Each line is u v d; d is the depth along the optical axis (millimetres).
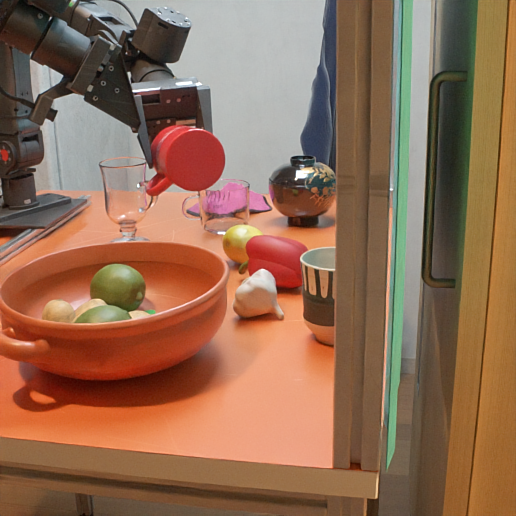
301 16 2290
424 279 1039
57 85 930
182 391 788
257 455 673
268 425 721
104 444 695
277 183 1308
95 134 2175
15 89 1289
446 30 1258
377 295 591
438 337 1280
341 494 658
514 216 936
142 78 1101
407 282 2516
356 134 554
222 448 685
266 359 854
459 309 973
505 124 901
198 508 1947
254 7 2303
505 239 947
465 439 1027
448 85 1208
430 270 1034
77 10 1153
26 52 903
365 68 545
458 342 982
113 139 2325
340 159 561
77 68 917
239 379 810
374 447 636
